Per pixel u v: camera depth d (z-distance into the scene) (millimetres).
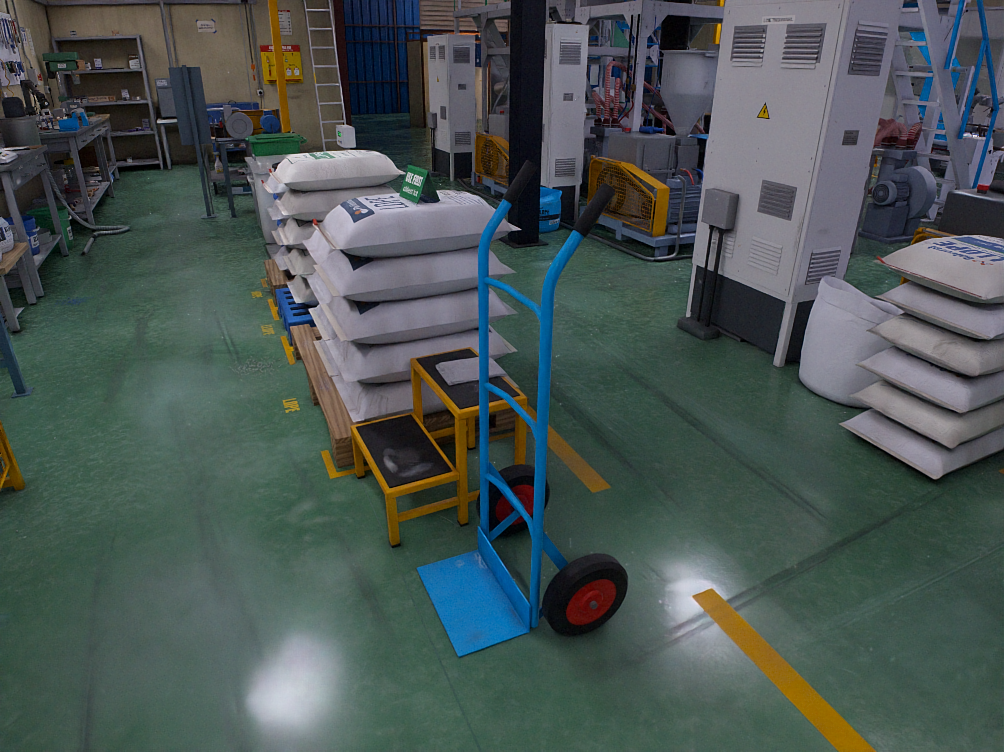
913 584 1871
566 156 5791
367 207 2172
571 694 1549
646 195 5073
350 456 2413
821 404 2890
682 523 2138
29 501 2191
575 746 1425
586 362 3275
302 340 3143
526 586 1878
